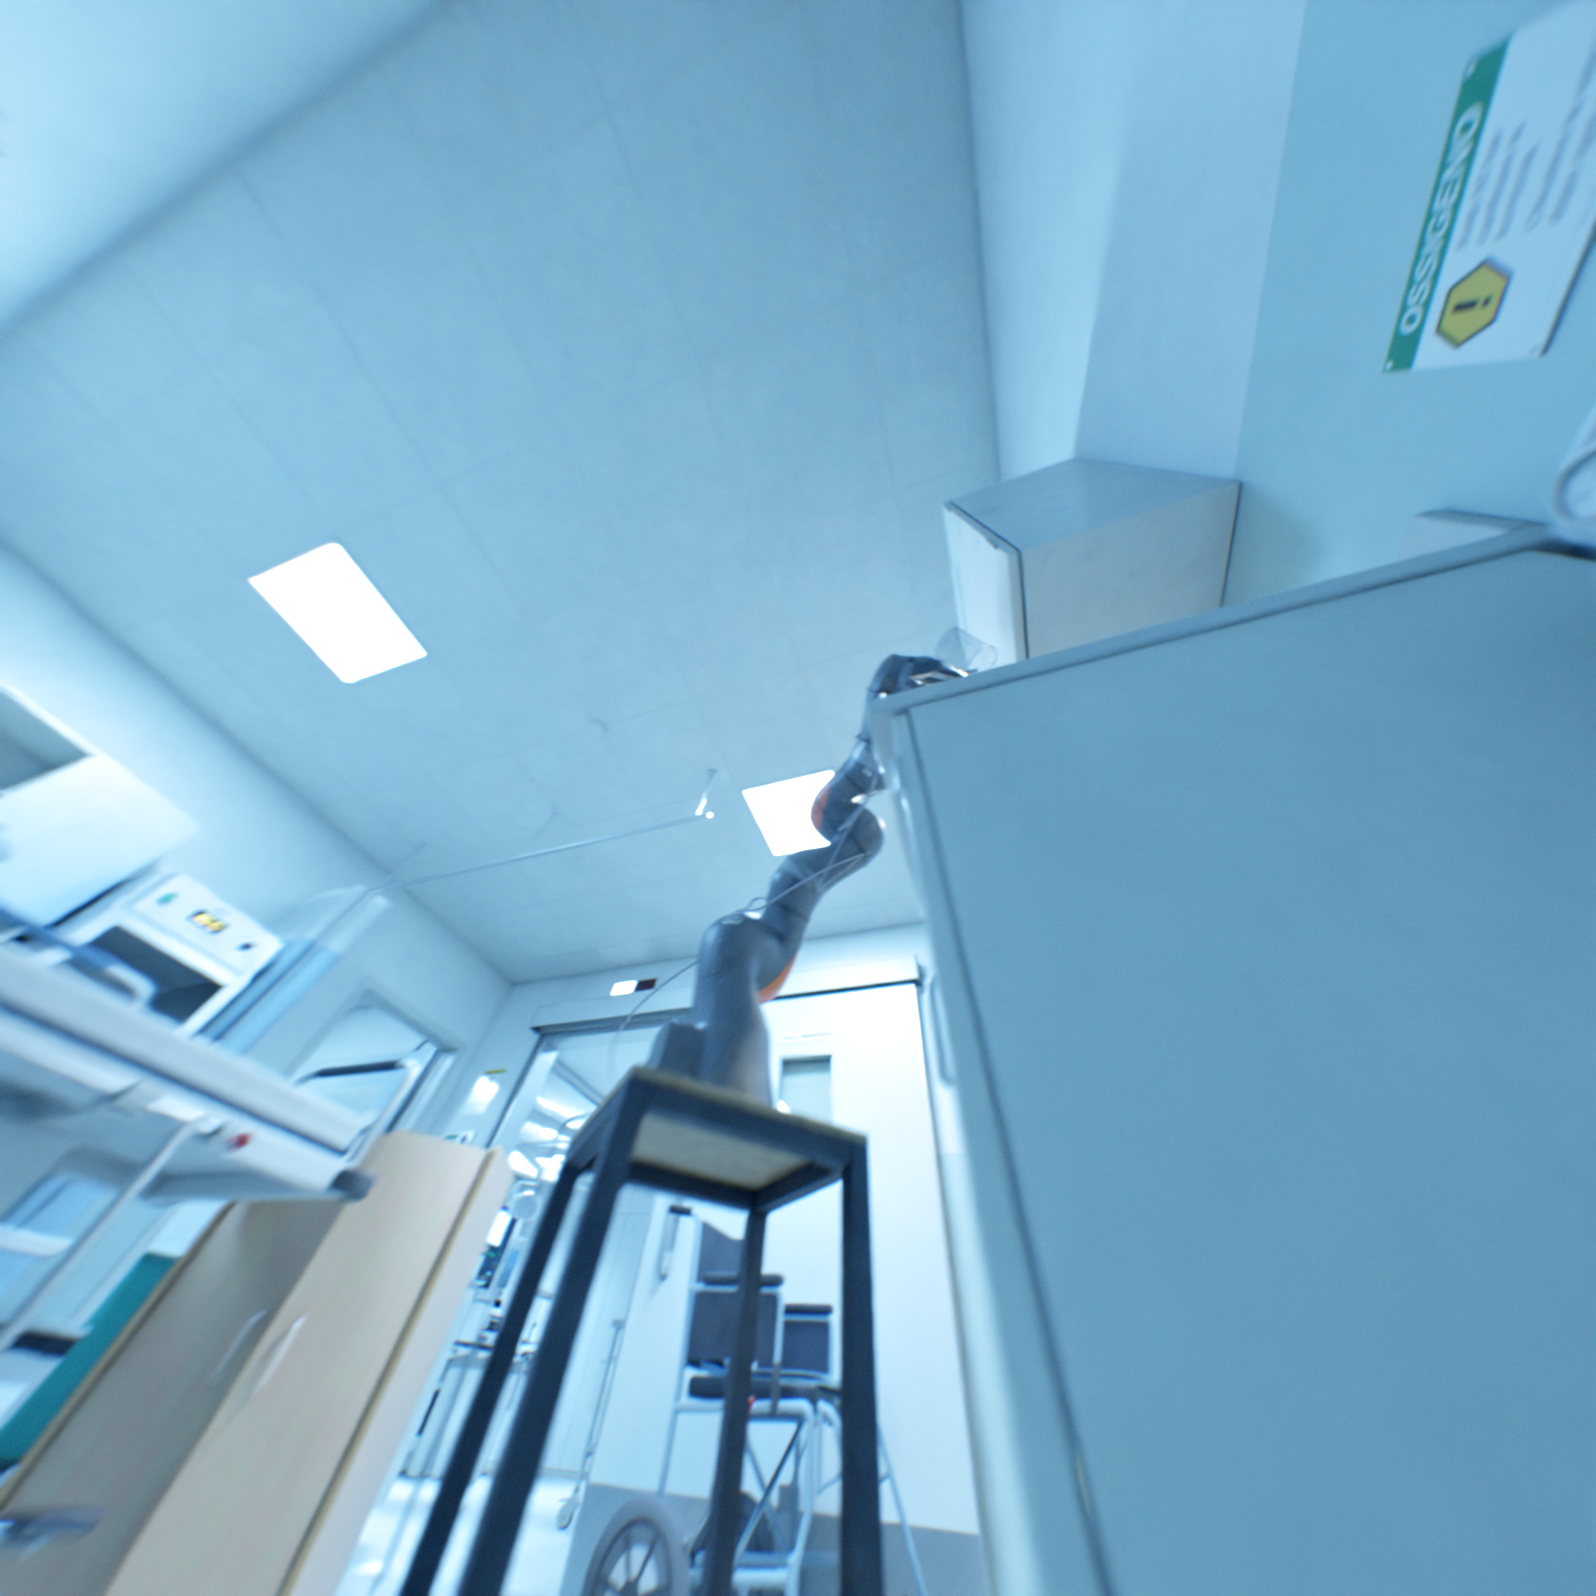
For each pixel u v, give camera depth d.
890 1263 2.112
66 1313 2.023
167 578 2.347
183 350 1.826
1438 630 0.354
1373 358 0.509
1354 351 0.525
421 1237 1.341
